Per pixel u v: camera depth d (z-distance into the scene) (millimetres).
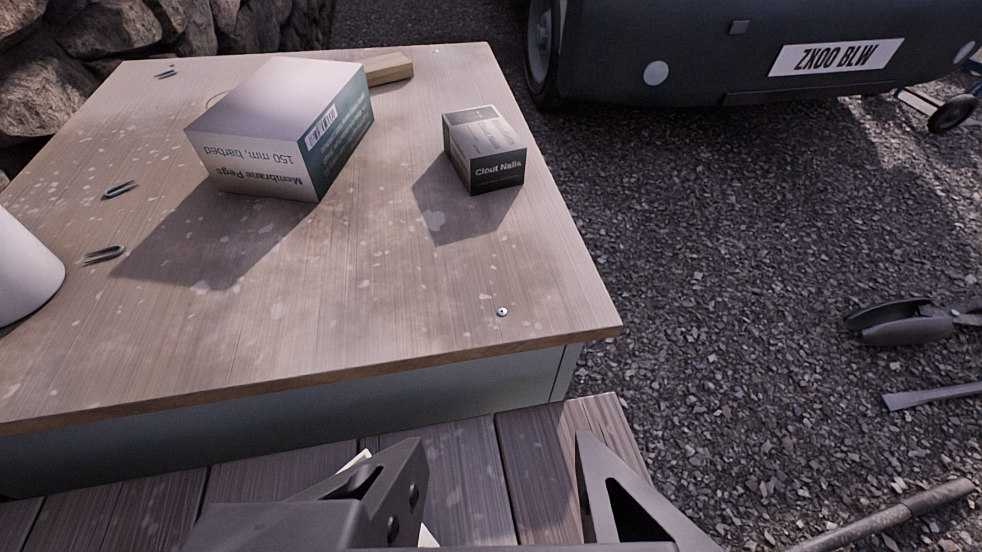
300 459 333
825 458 1078
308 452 337
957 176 1933
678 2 1375
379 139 504
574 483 326
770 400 1182
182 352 307
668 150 2023
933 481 1048
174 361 302
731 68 1528
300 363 303
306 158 387
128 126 511
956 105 2046
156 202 418
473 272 365
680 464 1061
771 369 1247
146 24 815
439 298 346
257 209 415
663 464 1060
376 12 3229
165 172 451
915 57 1648
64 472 378
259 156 387
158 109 540
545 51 2065
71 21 684
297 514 77
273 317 330
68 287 345
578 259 378
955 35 1623
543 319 334
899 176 1922
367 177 453
